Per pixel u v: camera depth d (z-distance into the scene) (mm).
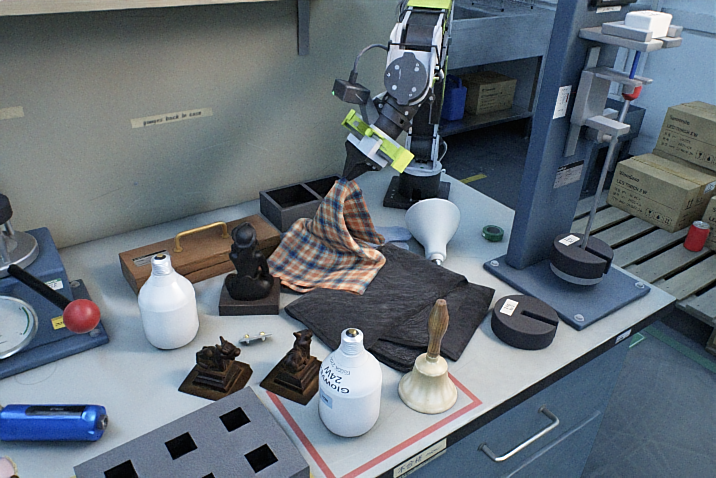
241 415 713
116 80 994
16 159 959
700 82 3022
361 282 940
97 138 1019
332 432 724
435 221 1067
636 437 1736
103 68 973
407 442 715
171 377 796
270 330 891
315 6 1148
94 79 973
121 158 1060
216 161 1175
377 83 1325
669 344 2118
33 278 734
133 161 1075
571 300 970
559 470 1134
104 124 1015
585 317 931
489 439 869
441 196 1291
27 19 880
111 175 1063
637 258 2376
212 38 1057
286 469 631
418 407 758
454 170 3442
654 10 3029
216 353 759
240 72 1119
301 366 776
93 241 1097
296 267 1029
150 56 1009
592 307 955
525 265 1049
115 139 1038
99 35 947
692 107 2778
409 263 1003
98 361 818
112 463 629
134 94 1022
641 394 1893
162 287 797
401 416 751
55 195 1021
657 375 1974
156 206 1143
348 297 920
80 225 1072
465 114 3749
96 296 949
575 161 989
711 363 2037
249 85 1142
